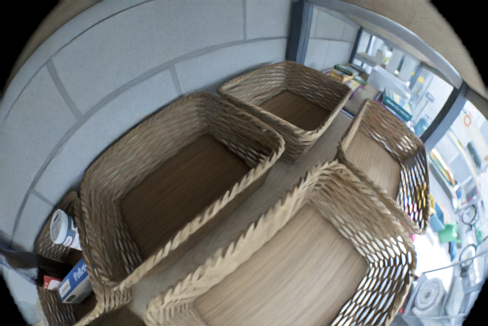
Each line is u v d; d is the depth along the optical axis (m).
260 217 0.167
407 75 0.566
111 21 0.092
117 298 0.148
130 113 0.261
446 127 0.150
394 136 0.320
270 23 0.309
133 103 0.252
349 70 0.479
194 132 0.367
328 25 0.442
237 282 0.227
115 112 0.231
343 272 0.223
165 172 0.336
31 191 0.109
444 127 0.157
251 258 0.247
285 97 0.480
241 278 0.231
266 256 0.248
